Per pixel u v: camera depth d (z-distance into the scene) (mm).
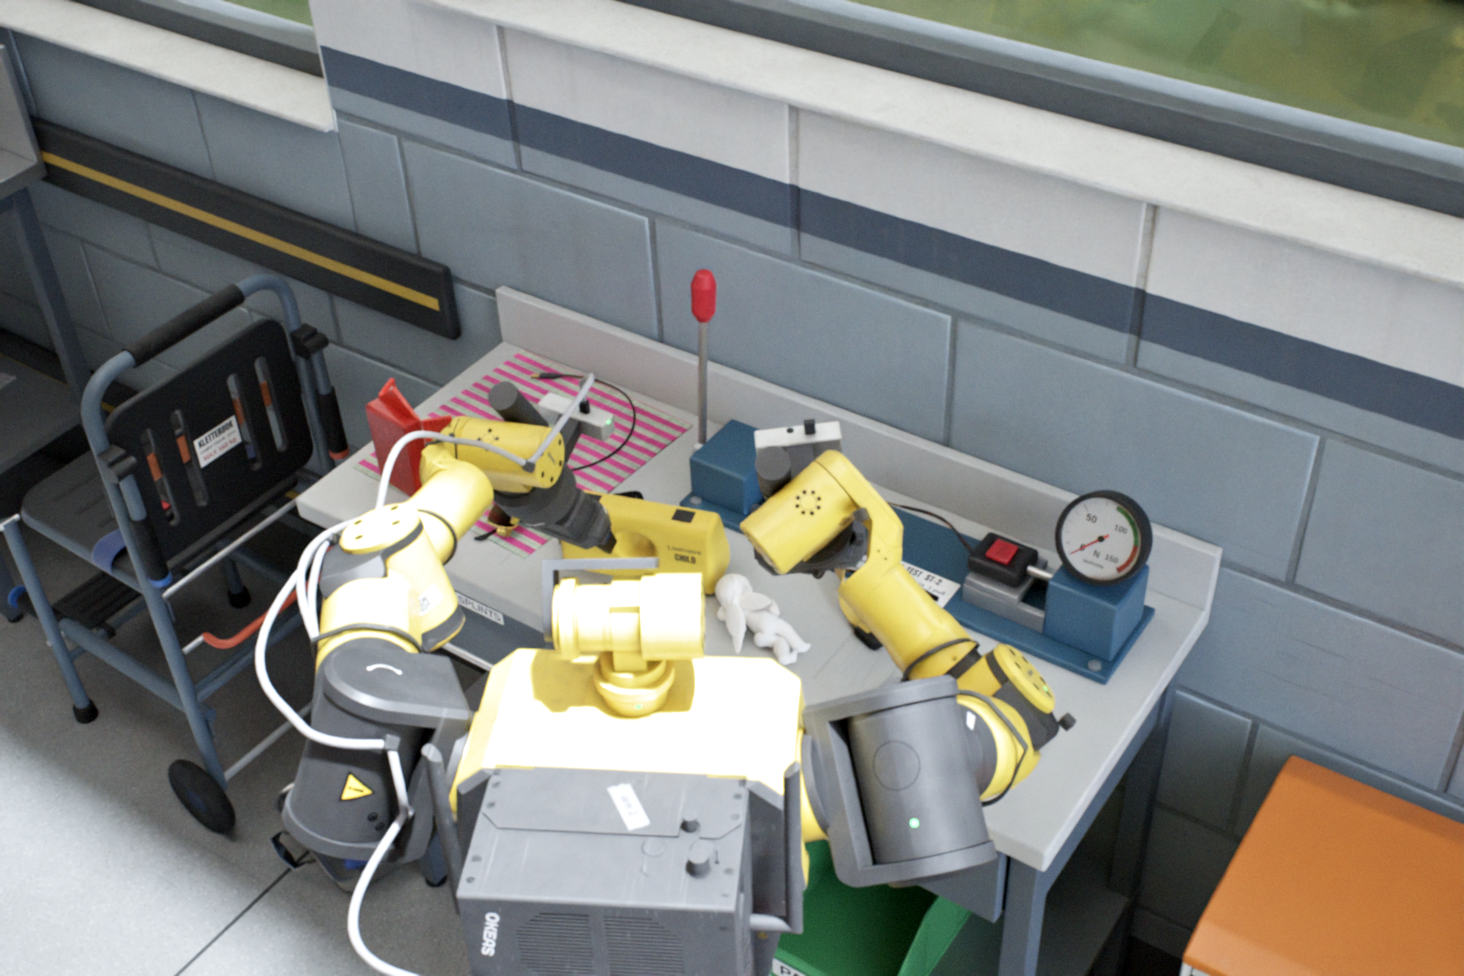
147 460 2499
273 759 3016
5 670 3216
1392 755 2002
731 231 2148
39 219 3161
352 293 2662
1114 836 2377
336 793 1335
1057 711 1902
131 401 2440
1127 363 1910
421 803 1355
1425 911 1842
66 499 2818
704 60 2028
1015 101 1916
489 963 1228
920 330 2058
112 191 2905
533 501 1862
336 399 2702
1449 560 1807
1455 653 1871
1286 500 1885
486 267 2472
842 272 2078
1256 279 1751
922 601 1610
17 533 2822
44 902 2792
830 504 1622
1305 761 2028
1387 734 1989
